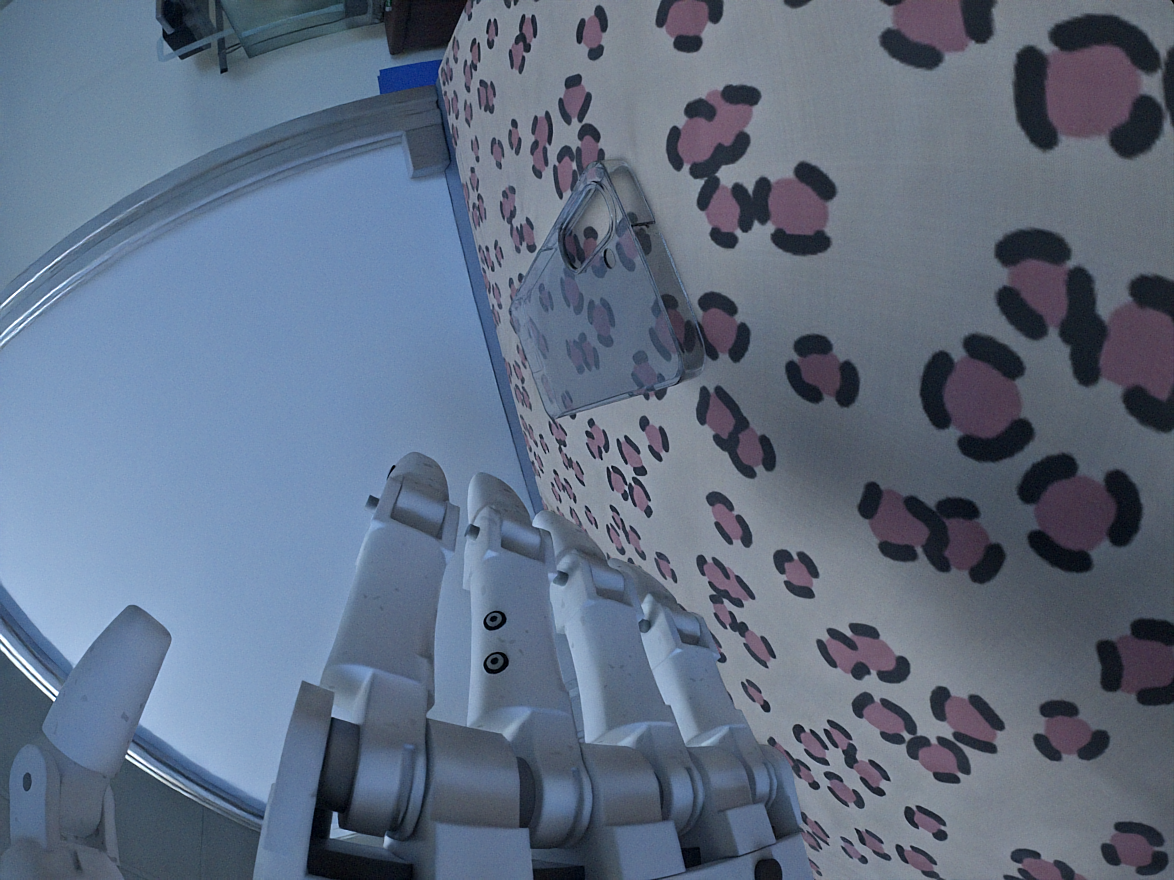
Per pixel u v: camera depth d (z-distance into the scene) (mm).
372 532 59
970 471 59
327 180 291
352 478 418
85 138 321
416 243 355
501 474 501
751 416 117
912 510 75
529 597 65
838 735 118
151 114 398
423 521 67
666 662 76
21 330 162
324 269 325
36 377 190
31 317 162
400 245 349
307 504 403
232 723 447
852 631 102
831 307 78
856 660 103
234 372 318
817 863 151
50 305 176
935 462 67
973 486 59
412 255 359
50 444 218
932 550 72
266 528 388
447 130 281
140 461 289
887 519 82
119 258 211
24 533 211
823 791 134
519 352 321
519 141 177
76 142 310
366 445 412
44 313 177
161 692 369
